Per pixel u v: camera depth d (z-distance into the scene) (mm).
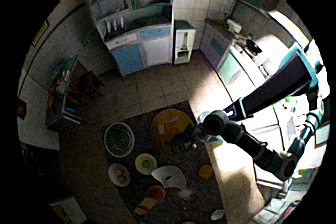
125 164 451
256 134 1060
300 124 459
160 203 381
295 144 118
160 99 1478
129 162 458
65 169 883
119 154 468
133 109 1410
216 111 275
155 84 1562
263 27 615
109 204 839
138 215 330
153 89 1531
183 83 1588
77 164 1008
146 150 487
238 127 226
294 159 91
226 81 1472
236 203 906
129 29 824
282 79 194
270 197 766
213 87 1593
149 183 424
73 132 1200
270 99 279
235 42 974
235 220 712
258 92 350
